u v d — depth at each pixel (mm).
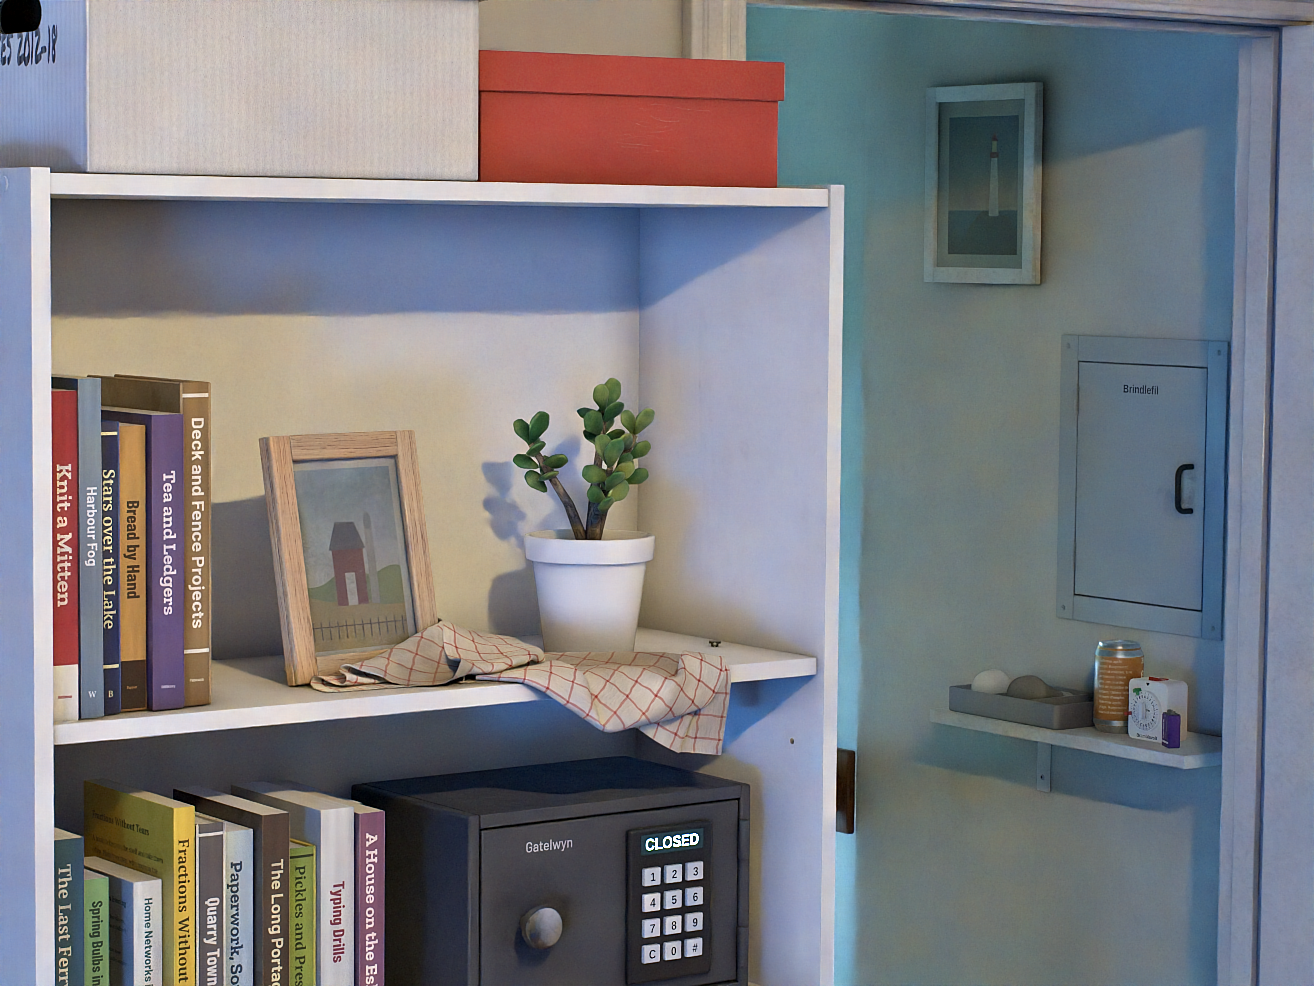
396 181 2663
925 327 4816
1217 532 4347
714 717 2903
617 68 2824
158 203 2859
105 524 2556
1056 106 4571
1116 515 4501
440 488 3053
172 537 2592
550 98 2798
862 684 4967
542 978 2872
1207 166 4341
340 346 2978
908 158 4831
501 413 3088
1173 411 4405
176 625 2600
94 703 2551
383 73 2653
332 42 2622
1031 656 4658
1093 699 4529
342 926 2725
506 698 2771
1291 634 3724
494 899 2836
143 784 2890
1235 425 3842
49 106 2549
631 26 3174
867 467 4937
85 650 2543
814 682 2977
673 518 3143
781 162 5892
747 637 3056
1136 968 4511
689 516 3122
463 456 3066
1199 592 4379
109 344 2840
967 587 4763
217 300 2900
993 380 4700
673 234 3124
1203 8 3620
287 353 2946
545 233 3103
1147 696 4311
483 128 2767
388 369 3010
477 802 2883
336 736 3005
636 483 2969
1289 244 3704
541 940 2830
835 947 5857
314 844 2715
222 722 2609
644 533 2994
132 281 2849
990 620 4726
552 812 2865
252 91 2582
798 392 2979
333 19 2621
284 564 2743
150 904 2628
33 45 2568
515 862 2846
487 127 2769
